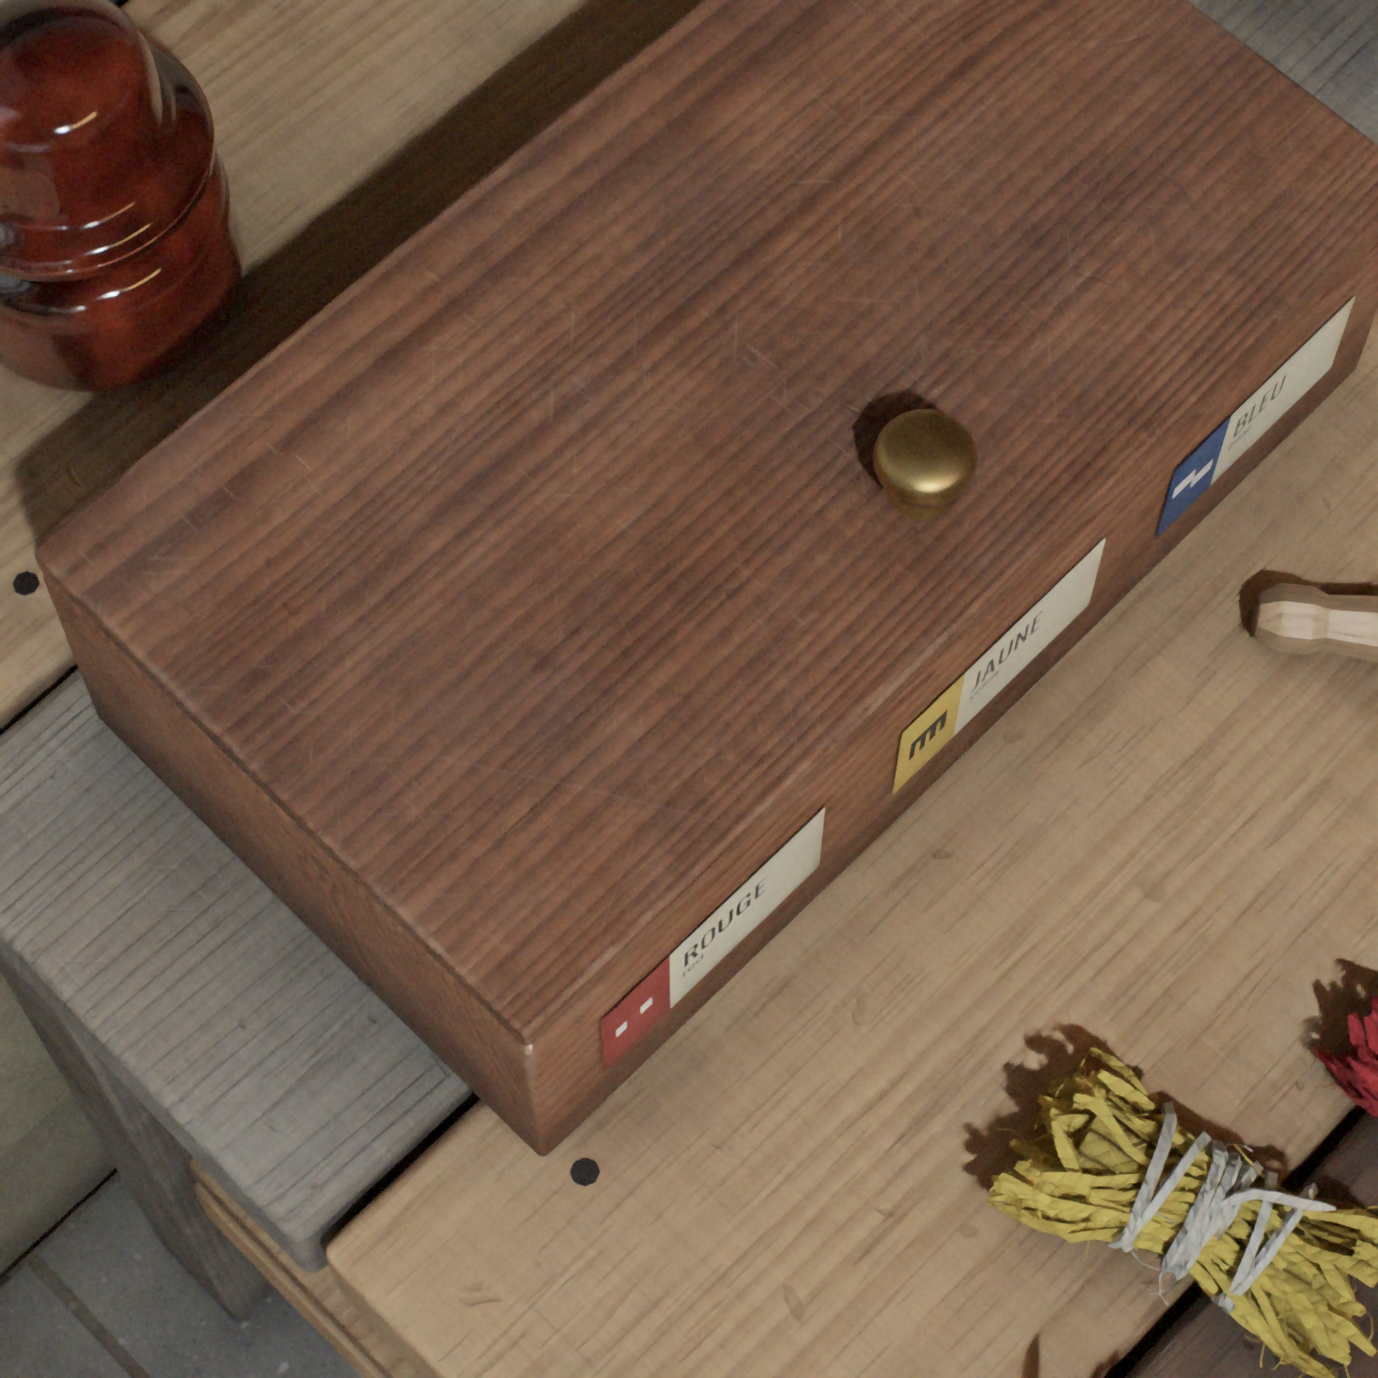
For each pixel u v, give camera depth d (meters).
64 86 0.702
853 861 0.721
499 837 0.631
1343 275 0.707
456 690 0.646
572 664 0.649
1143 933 0.713
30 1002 1.113
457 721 0.643
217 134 0.814
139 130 0.716
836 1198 0.685
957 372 0.681
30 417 0.775
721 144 0.708
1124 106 0.714
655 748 0.640
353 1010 0.705
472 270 0.692
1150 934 0.713
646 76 0.717
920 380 0.680
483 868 0.628
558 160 0.706
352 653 0.650
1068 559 0.685
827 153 0.707
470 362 0.682
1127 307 0.689
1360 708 0.739
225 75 0.823
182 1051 0.700
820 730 0.642
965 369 0.681
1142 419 0.676
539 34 0.829
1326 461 0.770
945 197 0.702
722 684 0.647
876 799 0.698
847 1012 0.705
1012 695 0.731
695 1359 0.668
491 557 0.660
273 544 0.661
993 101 0.714
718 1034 0.702
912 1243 0.680
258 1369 1.447
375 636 0.651
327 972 0.709
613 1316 0.673
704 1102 0.695
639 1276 0.677
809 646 0.650
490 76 0.822
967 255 0.695
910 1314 0.673
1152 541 0.735
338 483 0.668
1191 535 0.760
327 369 0.681
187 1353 1.450
